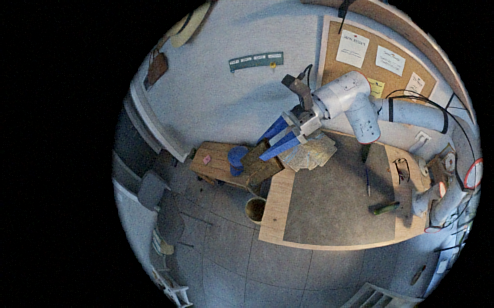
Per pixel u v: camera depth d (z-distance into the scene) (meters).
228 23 0.147
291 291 0.690
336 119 0.601
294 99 0.538
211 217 1.026
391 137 0.592
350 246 0.369
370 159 0.570
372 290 0.515
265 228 0.405
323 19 0.166
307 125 0.236
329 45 0.266
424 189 0.468
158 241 0.416
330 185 0.498
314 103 0.231
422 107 0.169
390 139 0.609
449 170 0.350
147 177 0.396
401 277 0.553
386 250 0.856
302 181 0.504
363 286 0.640
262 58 0.342
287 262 0.871
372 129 0.253
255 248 0.924
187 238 0.823
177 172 1.256
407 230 0.365
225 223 1.017
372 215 0.427
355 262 0.841
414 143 0.551
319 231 0.404
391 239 0.358
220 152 0.914
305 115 0.235
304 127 0.237
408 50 0.122
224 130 0.819
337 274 0.788
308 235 0.397
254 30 0.218
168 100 0.466
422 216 0.378
